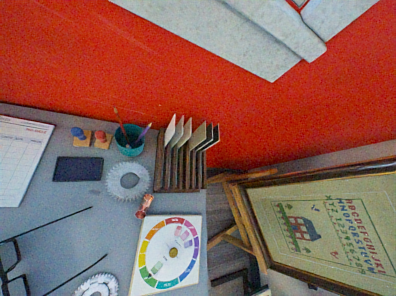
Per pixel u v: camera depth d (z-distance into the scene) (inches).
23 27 7.77
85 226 13.86
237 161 44.25
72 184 14.27
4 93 12.71
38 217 12.60
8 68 10.24
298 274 25.38
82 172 14.60
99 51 9.17
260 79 11.80
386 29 8.29
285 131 22.41
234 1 6.04
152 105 14.96
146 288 14.30
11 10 7.05
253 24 7.42
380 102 15.37
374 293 18.37
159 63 10.12
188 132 14.51
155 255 15.35
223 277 48.17
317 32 7.74
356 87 13.00
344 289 20.63
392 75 11.71
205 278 17.66
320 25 7.40
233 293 49.11
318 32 7.73
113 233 14.71
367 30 8.32
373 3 6.57
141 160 17.98
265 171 27.94
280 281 44.01
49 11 7.12
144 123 18.77
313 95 13.97
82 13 7.23
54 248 12.53
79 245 13.31
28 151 13.27
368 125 20.96
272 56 9.22
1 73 10.64
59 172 13.78
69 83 11.74
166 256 15.80
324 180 20.14
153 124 19.10
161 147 16.70
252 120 18.65
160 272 15.14
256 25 7.47
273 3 6.16
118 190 15.43
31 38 8.32
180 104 14.90
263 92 13.37
